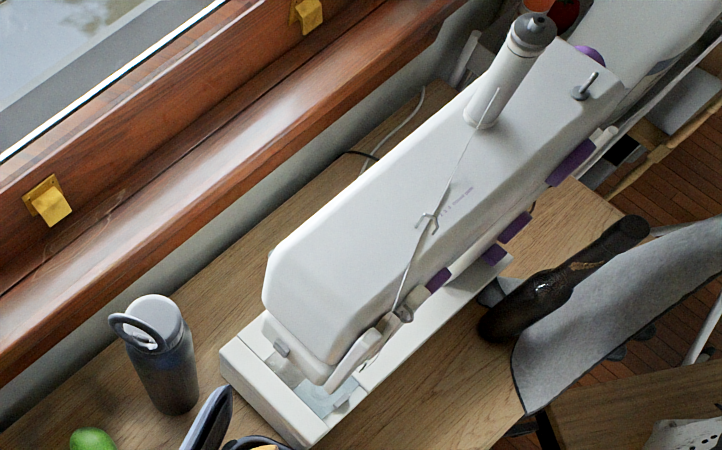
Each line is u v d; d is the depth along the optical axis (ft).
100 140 1.408
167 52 1.380
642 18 1.812
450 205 1.083
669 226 3.661
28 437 1.969
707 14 1.711
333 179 2.225
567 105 1.139
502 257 1.720
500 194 1.094
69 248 1.519
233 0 1.415
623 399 2.533
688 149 5.091
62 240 1.527
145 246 1.536
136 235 1.523
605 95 1.147
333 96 1.649
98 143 1.412
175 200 1.550
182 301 2.098
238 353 1.732
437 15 1.728
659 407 2.517
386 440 1.922
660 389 2.540
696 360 4.465
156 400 1.774
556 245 2.109
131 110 1.404
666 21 1.769
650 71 1.932
